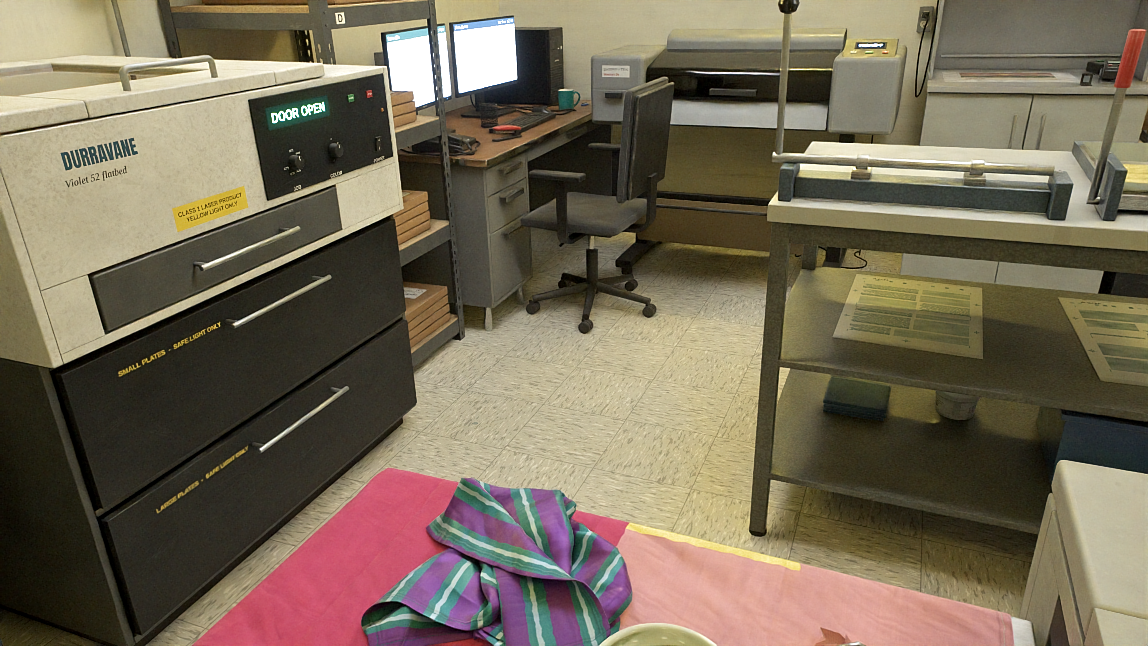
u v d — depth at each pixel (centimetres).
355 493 235.4
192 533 184.9
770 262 183.3
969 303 219.4
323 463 225.1
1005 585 194.9
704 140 432.8
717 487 233.2
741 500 227.3
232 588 200.7
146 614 176.3
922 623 57.7
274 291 198.4
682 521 219.3
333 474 233.3
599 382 294.3
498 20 391.7
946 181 170.8
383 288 240.4
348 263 223.5
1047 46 356.7
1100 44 349.5
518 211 340.6
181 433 178.0
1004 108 323.4
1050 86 314.5
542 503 67.3
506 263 336.5
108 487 163.1
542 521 64.8
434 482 74.3
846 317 213.0
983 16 361.3
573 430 264.1
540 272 403.9
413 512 70.9
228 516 194.4
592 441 257.6
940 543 209.0
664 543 65.8
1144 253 155.4
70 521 164.9
